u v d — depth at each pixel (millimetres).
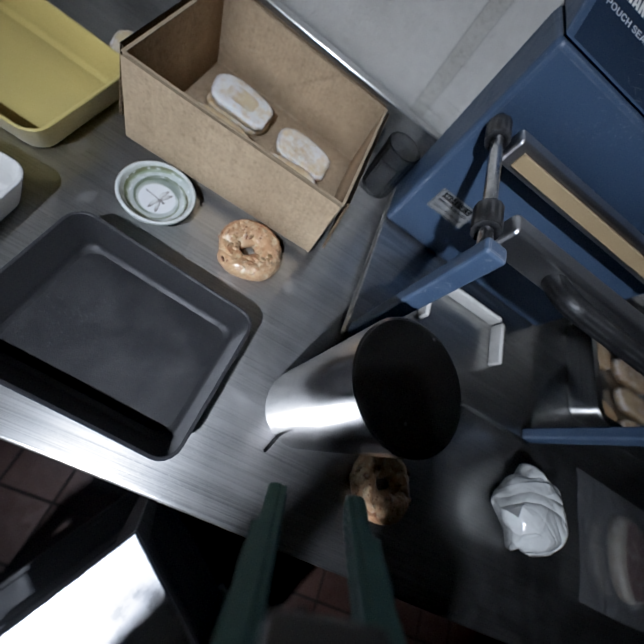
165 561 840
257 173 400
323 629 74
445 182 468
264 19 472
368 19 506
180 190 439
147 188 422
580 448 627
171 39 405
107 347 350
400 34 506
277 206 431
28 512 922
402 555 414
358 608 120
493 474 518
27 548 899
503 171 425
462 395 510
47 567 751
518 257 302
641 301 723
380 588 124
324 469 409
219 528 1096
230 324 406
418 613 1279
